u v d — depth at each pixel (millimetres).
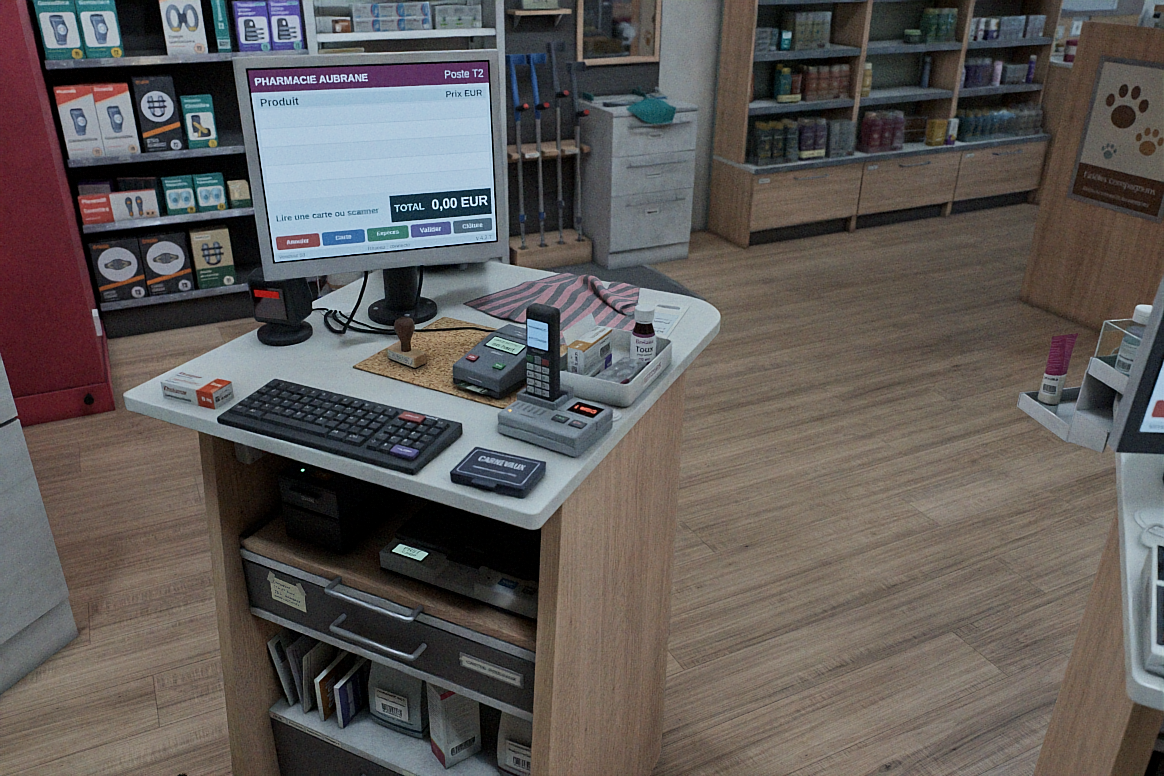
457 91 1451
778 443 3366
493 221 1545
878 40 5671
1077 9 6308
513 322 1683
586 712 1528
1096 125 4149
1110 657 1201
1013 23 5795
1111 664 1184
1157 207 3976
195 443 3317
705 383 3797
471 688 1510
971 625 2502
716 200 5526
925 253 5334
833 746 2129
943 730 2175
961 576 2690
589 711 1541
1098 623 1344
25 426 3408
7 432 2118
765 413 3570
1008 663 2375
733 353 4064
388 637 1545
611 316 1705
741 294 4711
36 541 2241
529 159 4975
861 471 3200
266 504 1673
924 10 5528
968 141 5841
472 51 1439
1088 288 4335
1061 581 2675
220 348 1567
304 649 1777
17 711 2193
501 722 1623
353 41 4343
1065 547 2822
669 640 2436
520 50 4736
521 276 1901
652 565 1699
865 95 5492
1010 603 2586
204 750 2097
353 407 1342
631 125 4697
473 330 1638
